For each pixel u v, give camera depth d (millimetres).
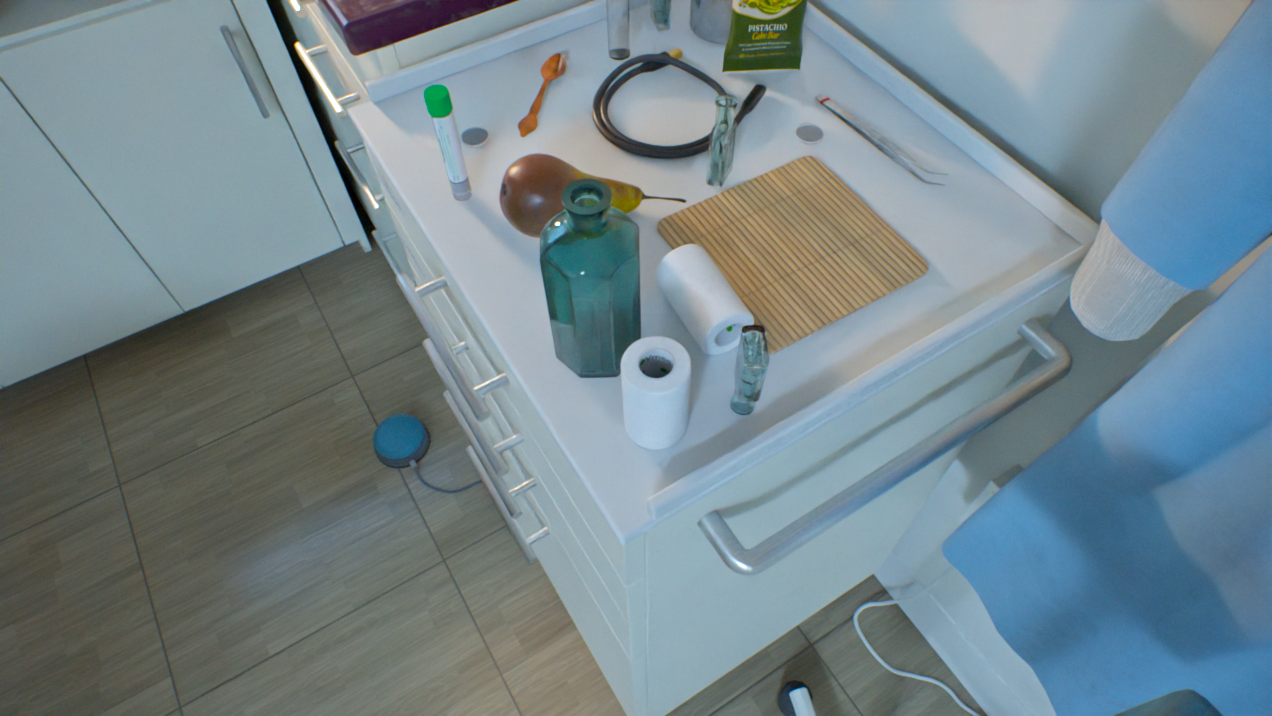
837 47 793
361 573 1369
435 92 600
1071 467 589
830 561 981
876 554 1138
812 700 1206
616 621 751
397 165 709
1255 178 398
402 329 1663
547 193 601
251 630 1316
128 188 1372
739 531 658
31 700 1257
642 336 600
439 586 1355
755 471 567
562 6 858
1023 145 715
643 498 526
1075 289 530
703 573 692
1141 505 552
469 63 781
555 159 616
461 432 1524
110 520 1427
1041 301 654
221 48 1291
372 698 1255
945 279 630
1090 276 513
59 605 1342
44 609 1338
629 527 514
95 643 1306
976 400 784
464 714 1240
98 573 1372
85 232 1387
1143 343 699
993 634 1135
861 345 594
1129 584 584
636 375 491
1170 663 571
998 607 757
